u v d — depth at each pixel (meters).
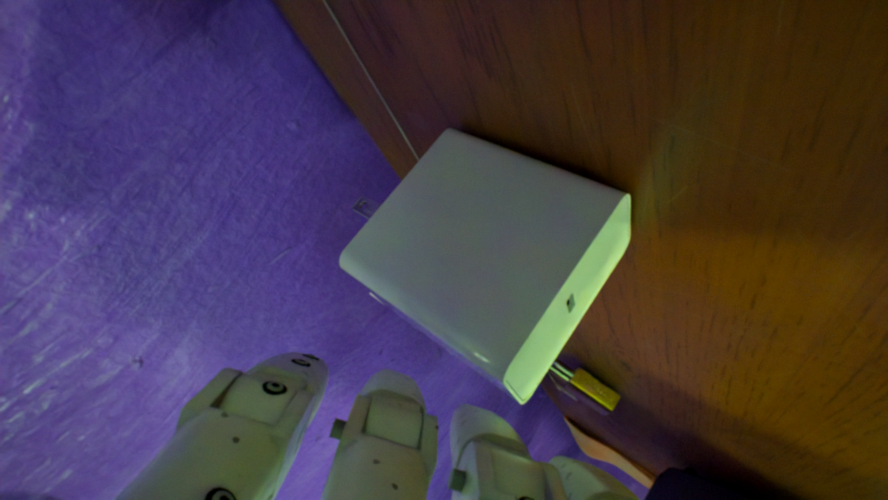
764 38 0.074
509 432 0.085
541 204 0.130
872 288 0.102
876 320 0.109
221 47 0.186
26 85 0.148
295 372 0.079
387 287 0.133
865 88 0.070
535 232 0.126
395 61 0.154
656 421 0.336
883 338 0.112
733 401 0.208
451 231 0.135
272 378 0.076
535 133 0.136
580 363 0.341
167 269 0.204
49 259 0.171
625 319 0.211
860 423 0.152
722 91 0.086
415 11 0.125
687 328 0.177
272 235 0.236
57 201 0.166
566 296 0.123
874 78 0.068
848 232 0.094
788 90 0.078
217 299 0.227
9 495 0.191
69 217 0.170
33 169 0.158
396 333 0.346
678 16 0.080
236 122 0.201
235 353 0.247
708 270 0.136
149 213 0.190
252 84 0.200
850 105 0.073
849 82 0.071
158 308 0.207
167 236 0.198
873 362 0.122
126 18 0.160
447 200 0.142
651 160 0.113
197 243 0.209
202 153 0.196
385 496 0.055
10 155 0.152
